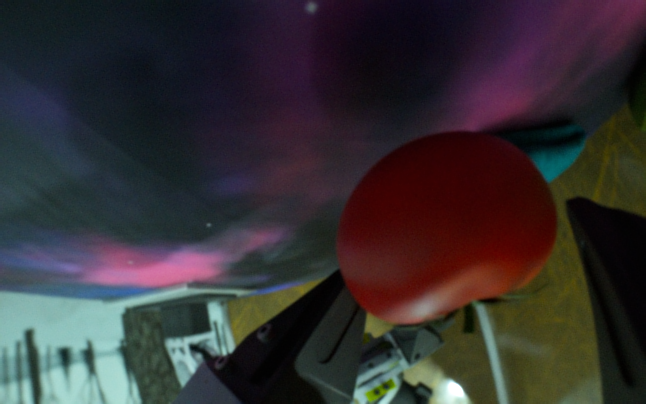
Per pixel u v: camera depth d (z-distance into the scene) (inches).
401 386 9.07
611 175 6.39
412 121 3.89
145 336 47.06
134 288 10.25
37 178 1.98
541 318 13.35
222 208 5.00
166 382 44.58
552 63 2.74
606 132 6.09
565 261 10.61
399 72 2.77
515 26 2.07
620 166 5.78
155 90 1.97
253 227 6.59
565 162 4.51
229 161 3.60
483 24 2.08
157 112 2.24
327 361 2.20
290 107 2.94
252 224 6.36
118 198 3.34
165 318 13.95
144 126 2.33
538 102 3.95
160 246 5.94
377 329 25.45
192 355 13.07
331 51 2.28
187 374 12.15
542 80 3.21
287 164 4.19
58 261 4.54
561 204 10.39
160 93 2.04
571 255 10.03
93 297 10.34
